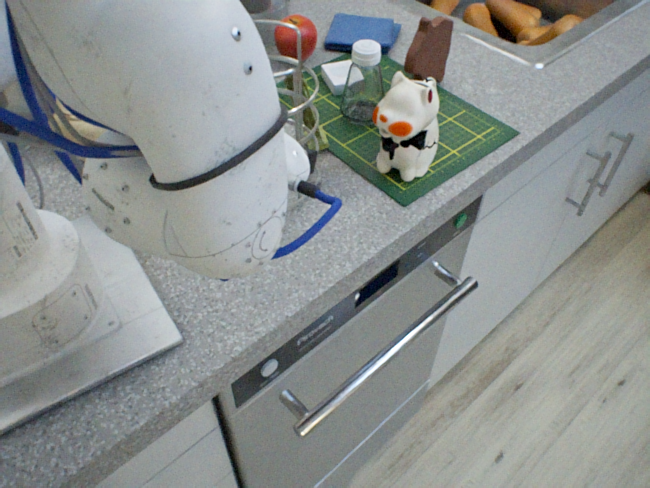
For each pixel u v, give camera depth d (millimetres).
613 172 1196
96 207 325
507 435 1403
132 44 227
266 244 322
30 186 668
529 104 798
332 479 1106
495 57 884
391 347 745
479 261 1024
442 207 660
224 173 267
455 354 1303
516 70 858
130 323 528
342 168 698
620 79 866
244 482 804
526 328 1619
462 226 810
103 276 565
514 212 1006
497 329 1615
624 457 1370
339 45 883
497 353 1561
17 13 245
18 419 464
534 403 1462
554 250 1421
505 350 1568
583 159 1130
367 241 616
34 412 469
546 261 1428
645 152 1532
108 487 569
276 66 856
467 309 1153
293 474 917
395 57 879
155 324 528
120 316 533
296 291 568
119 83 235
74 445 459
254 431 710
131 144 316
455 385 1494
